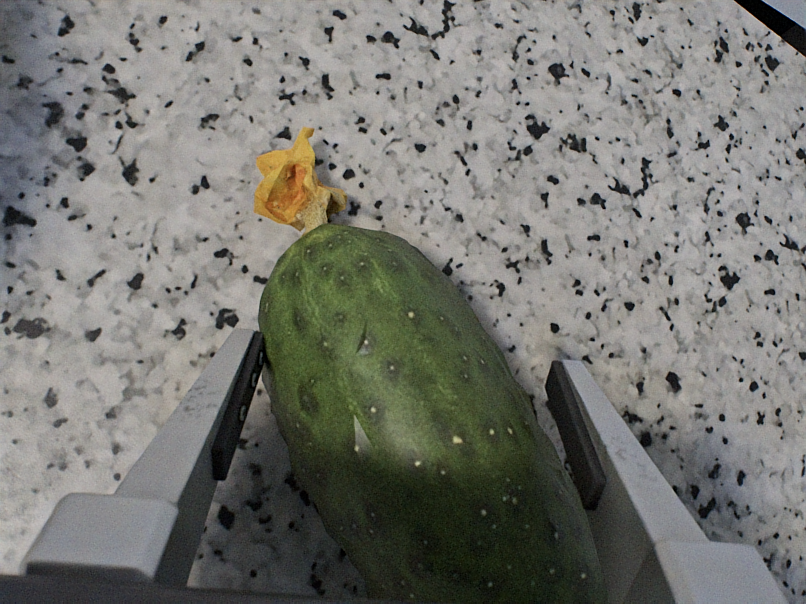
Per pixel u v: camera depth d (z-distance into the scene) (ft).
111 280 0.444
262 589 0.438
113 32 0.472
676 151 0.589
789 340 0.589
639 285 0.556
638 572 0.268
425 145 0.524
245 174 0.481
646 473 0.299
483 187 0.531
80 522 0.223
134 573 0.210
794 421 0.576
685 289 0.568
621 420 0.340
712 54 0.619
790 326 0.592
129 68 0.471
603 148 0.569
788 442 0.571
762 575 0.239
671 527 0.267
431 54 0.538
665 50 0.605
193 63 0.484
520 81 0.557
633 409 0.535
